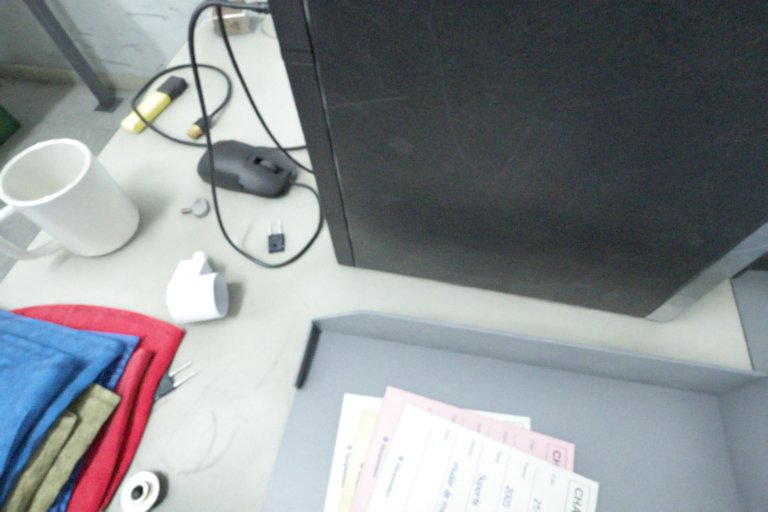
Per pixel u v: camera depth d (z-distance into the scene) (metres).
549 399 0.332
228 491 0.312
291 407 0.338
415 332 0.333
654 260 0.294
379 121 0.243
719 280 0.296
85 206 0.376
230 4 0.247
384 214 0.319
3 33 1.666
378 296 0.392
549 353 0.318
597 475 0.303
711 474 0.300
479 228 0.307
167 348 0.366
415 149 0.255
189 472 0.320
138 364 0.347
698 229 0.259
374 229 0.340
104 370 0.347
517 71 0.198
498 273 0.355
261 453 0.324
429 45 0.197
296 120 0.527
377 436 0.322
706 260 0.281
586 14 0.170
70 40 1.501
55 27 1.440
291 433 0.327
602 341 0.359
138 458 0.327
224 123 0.530
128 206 0.426
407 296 0.390
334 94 0.233
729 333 0.358
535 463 0.307
